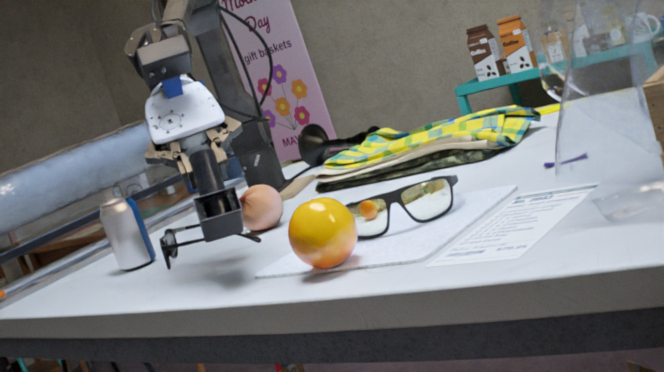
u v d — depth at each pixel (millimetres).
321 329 840
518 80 2647
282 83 3859
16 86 4207
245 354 1000
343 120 3772
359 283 829
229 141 1069
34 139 4259
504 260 742
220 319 932
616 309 636
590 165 981
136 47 1080
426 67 3423
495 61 2779
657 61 2826
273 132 3996
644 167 883
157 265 1290
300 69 3768
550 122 1376
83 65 4569
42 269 1687
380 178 1355
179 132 1053
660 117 685
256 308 888
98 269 1442
